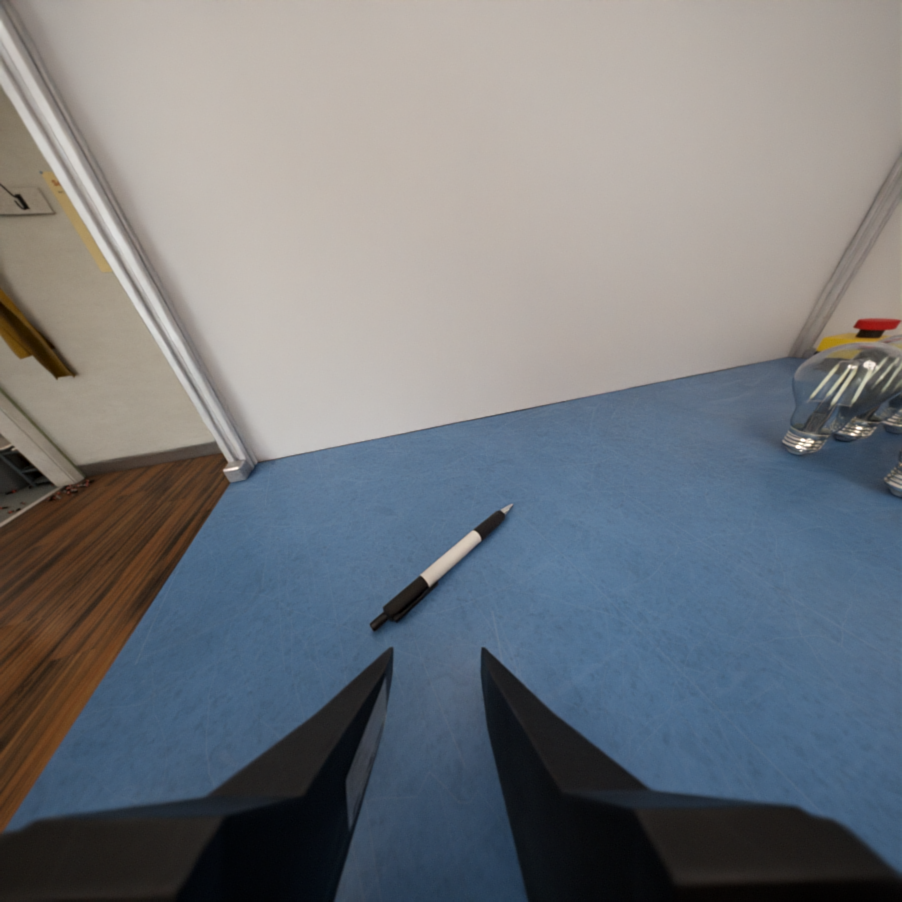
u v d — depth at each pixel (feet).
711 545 0.637
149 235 0.748
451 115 0.808
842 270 1.554
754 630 0.484
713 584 0.559
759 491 0.775
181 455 7.137
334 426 1.154
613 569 0.604
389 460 1.068
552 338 1.254
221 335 0.897
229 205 0.764
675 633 0.489
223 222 0.777
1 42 0.532
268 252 0.834
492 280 1.059
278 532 0.777
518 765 0.212
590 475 0.894
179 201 0.735
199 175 0.723
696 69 0.927
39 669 3.087
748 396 1.330
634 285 1.246
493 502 0.818
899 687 0.407
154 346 5.952
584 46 0.820
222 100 0.677
